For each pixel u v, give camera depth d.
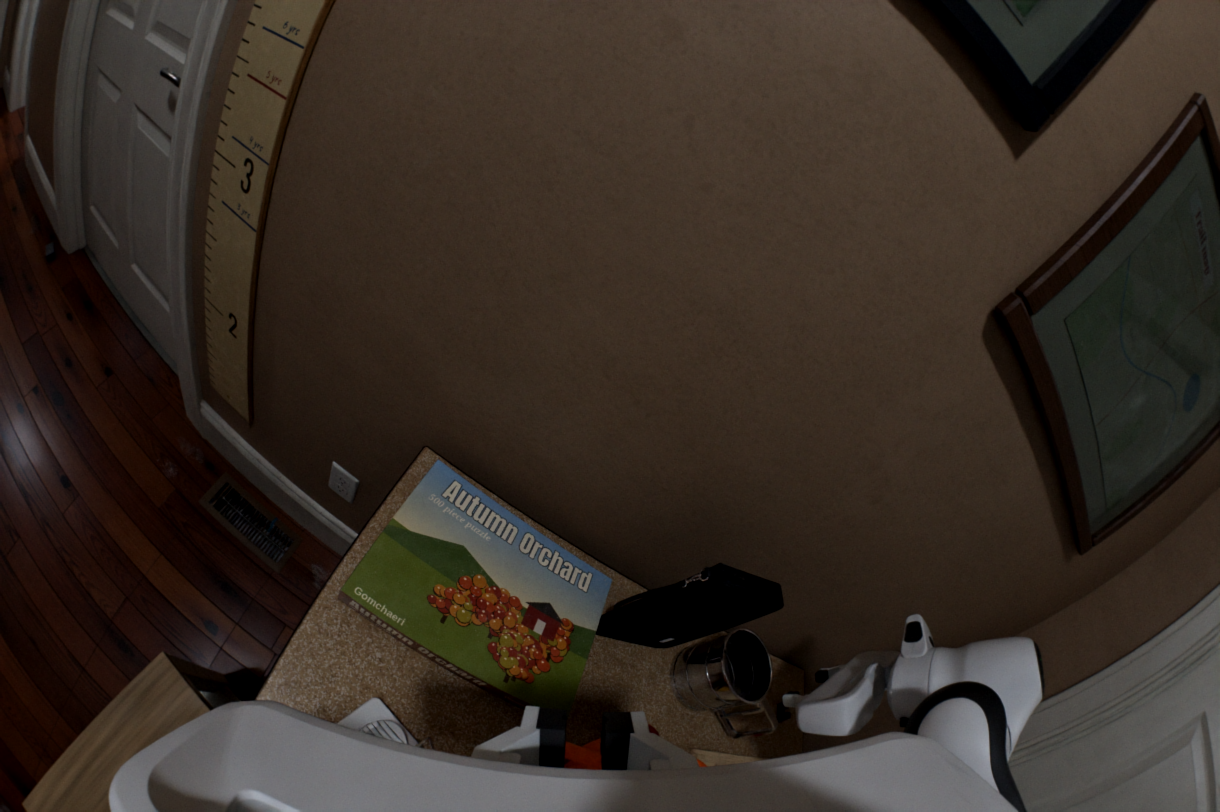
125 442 0.695
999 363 0.361
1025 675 0.239
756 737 0.622
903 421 0.437
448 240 0.434
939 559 0.556
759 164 0.327
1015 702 0.236
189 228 0.482
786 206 0.343
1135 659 0.322
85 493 0.541
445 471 0.542
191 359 0.685
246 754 0.053
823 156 0.307
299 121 0.364
